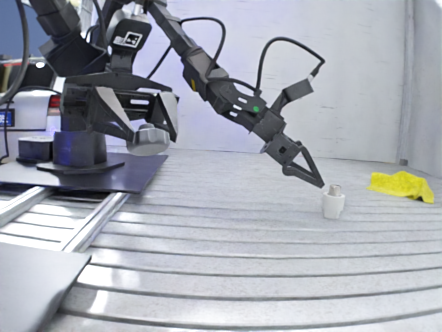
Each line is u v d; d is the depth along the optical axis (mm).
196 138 1203
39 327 181
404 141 1192
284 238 437
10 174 572
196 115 1185
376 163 1194
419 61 1080
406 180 764
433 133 1013
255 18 1108
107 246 377
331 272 343
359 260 372
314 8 1099
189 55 517
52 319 226
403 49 1134
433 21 951
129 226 444
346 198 657
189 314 260
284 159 478
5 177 547
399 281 316
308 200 629
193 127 1193
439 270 334
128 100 396
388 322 244
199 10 1097
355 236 450
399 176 783
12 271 242
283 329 253
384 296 288
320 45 1132
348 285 313
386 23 1112
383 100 1187
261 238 434
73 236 348
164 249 383
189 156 1053
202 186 689
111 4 577
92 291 277
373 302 279
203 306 273
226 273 338
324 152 1223
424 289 303
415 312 257
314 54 481
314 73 491
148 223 466
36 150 691
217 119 1194
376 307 270
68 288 236
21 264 257
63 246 319
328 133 1207
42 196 515
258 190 692
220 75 505
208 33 1120
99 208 448
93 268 319
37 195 496
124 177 615
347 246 414
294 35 1125
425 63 1036
